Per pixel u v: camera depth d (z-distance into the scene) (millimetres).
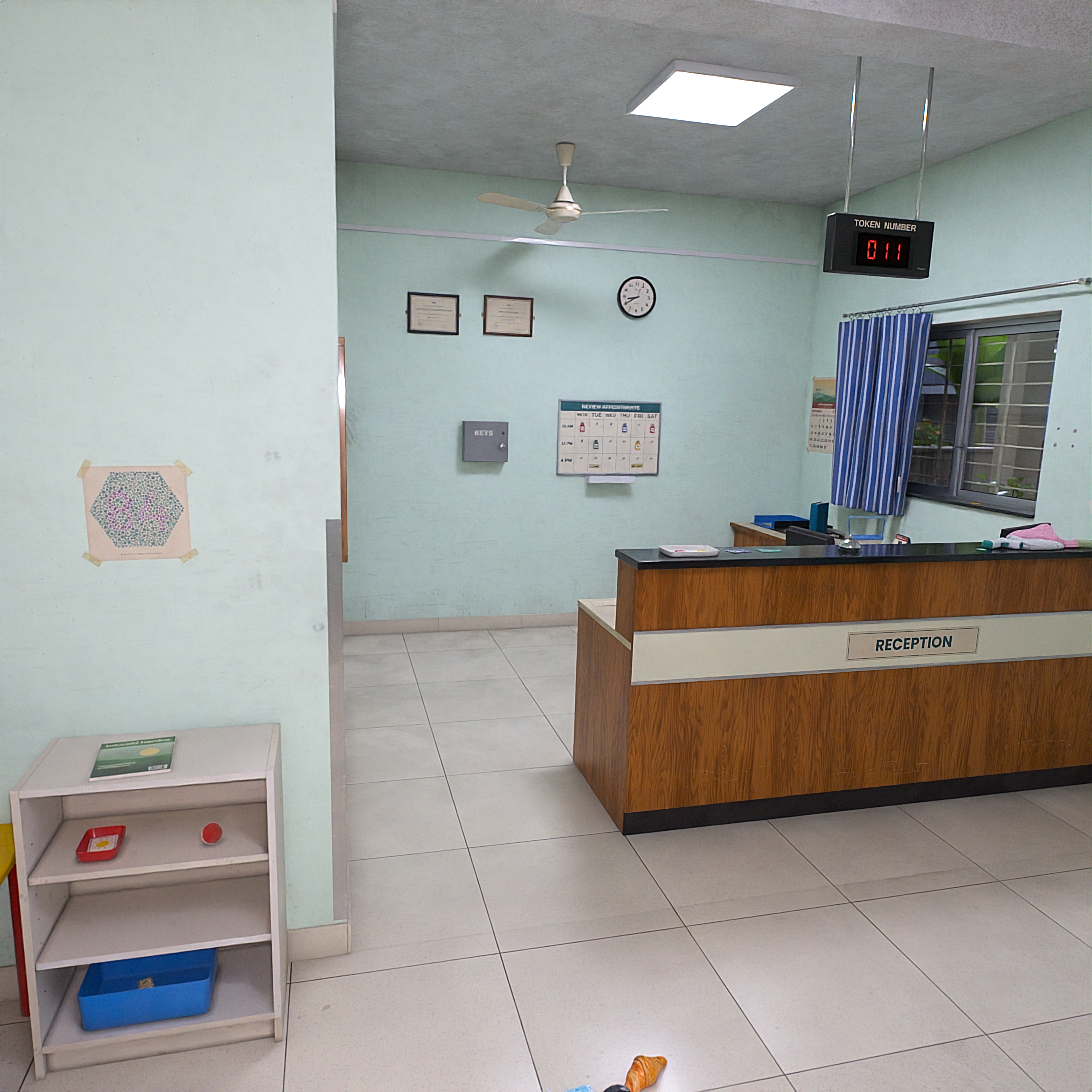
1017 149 4288
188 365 2069
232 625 2208
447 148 4818
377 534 5594
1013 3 2454
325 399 2166
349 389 5382
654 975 2397
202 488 2129
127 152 1955
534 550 5894
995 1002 2327
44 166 1919
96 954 1967
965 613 3363
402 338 5409
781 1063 2090
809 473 6199
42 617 2088
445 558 5741
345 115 4294
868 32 2432
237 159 2016
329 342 2143
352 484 5494
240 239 2048
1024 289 4145
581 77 3697
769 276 5972
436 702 4477
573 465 5839
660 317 5822
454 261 5405
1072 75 2700
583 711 3626
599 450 5868
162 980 2191
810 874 2936
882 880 2912
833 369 5882
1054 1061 2121
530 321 5581
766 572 3099
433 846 3049
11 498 2023
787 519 6244
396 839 3089
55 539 2064
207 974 2219
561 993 2314
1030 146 4208
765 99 3791
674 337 5873
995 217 4436
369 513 5556
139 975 2206
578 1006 2266
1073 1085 2047
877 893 2833
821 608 3187
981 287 4540
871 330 5199
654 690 3068
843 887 2863
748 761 3228
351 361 5354
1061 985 2404
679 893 2801
